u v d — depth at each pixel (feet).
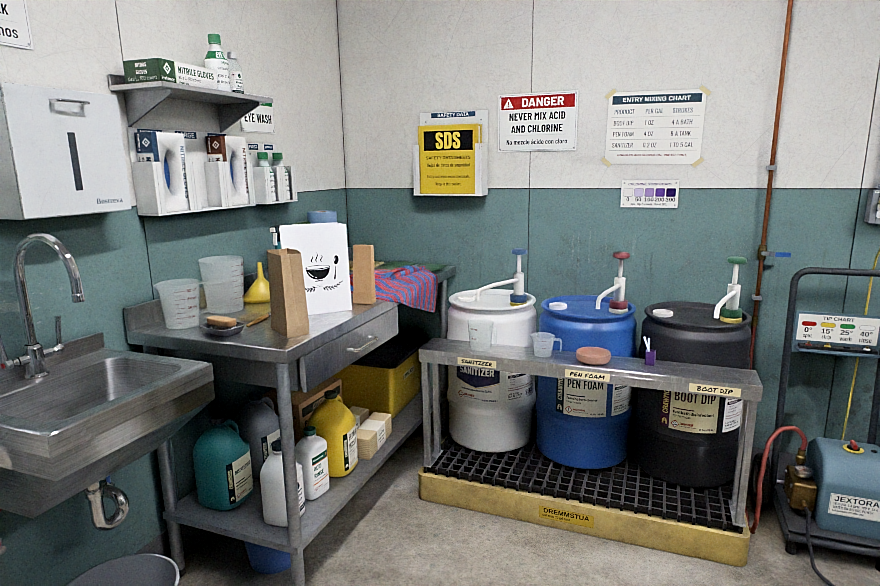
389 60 8.597
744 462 6.108
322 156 8.632
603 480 7.255
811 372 7.428
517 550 6.608
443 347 7.252
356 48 8.746
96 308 5.315
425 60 8.397
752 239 7.349
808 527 6.232
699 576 6.151
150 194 5.536
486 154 8.282
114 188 4.978
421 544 6.738
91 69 5.111
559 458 7.536
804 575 6.142
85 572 5.184
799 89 6.830
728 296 6.427
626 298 8.080
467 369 7.732
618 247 7.972
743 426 6.377
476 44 8.083
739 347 6.605
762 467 6.564
